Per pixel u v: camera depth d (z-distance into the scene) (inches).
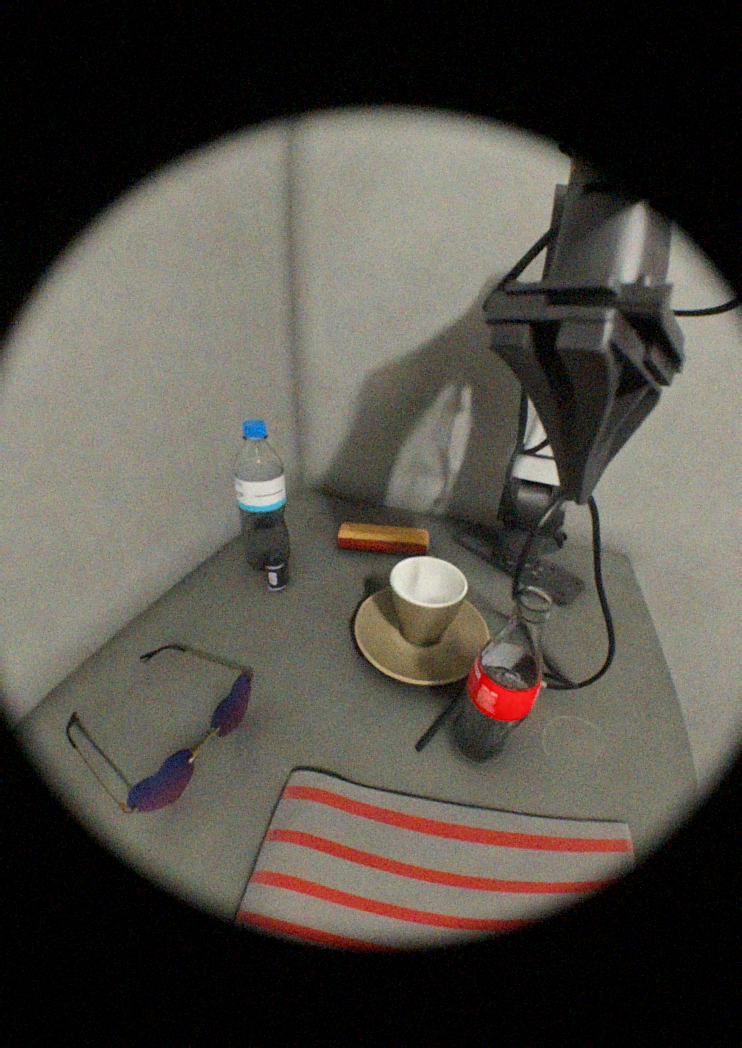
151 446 15.77
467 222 18.14
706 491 20.44
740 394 17.36
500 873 8.78
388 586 19.52
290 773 11.13
